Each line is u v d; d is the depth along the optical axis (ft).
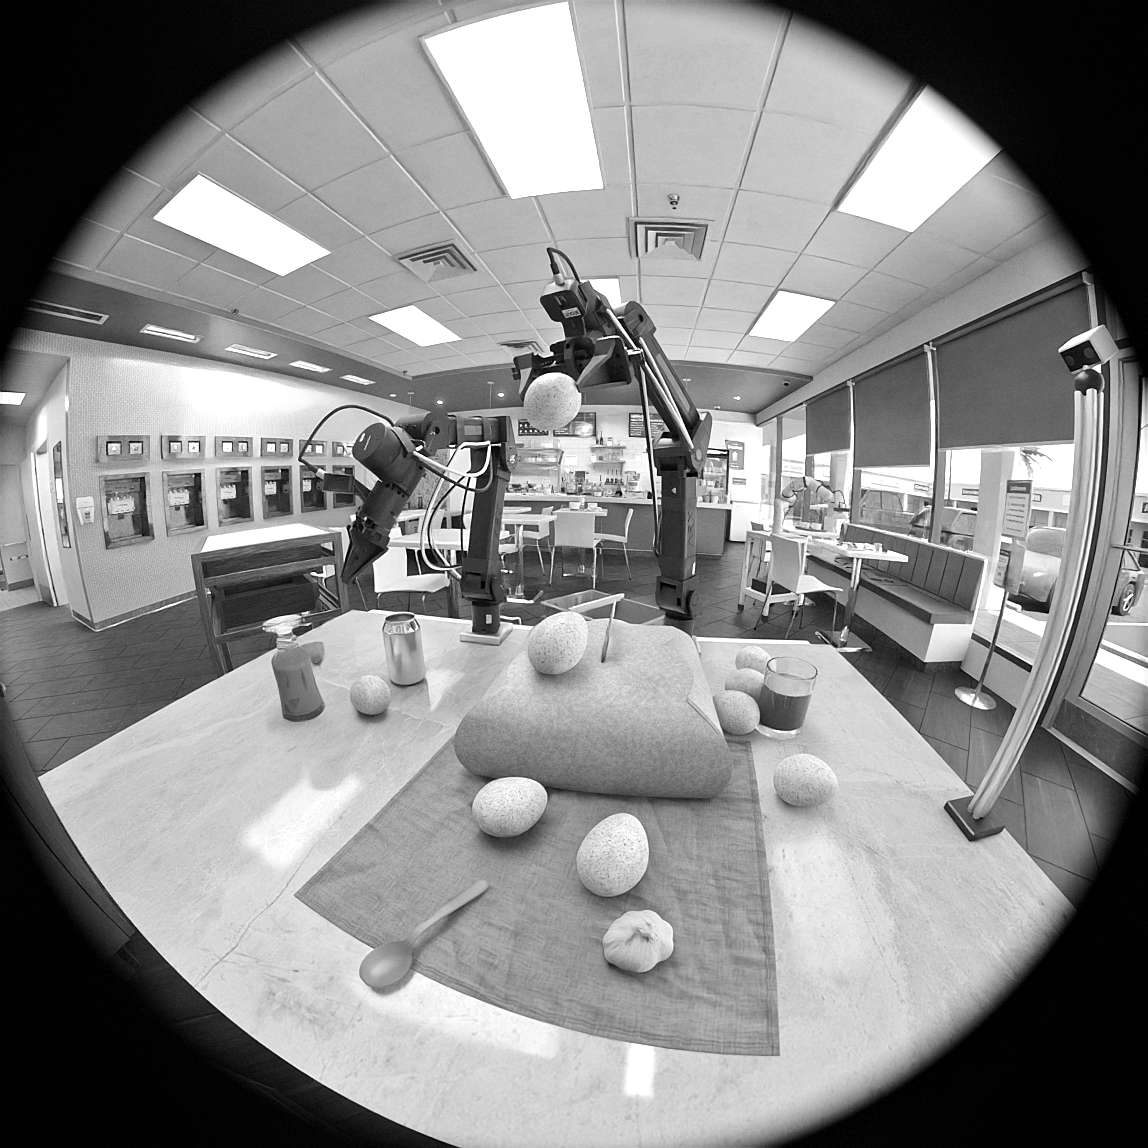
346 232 5.617
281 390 13.905
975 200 2.547
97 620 6.574
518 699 1.299
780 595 10.270
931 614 6.128
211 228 3.814
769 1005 0.462
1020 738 0.659
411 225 5.931
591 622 1.784
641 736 1.195
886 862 0.764
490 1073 0.359
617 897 0.842
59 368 4.649
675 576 2.308
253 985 0.401
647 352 1.643
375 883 0.808
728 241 6.471
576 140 3.791
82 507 5.774
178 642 6.977
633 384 20.796
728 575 15.895
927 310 6.376
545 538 20.381
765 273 7.504
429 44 1.805
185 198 2.822
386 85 2.295
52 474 5.880
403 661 1.941
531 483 28.265
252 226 4.287
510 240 7.063
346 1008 0.433
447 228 6.282
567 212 5.988
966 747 3.831
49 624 6.186
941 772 1.063
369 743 1.470
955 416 6.285
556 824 1.132
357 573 1.661
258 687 1.747
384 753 1.421
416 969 0.576
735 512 25.414
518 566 12.155
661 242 6.861
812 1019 0.400
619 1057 0.400
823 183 3.758
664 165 4.297
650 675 1.368
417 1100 0.282
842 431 12.850
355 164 3.689
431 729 1.632
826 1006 0.419
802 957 0.562
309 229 5.110
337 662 2.186
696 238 6.513
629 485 19.276
